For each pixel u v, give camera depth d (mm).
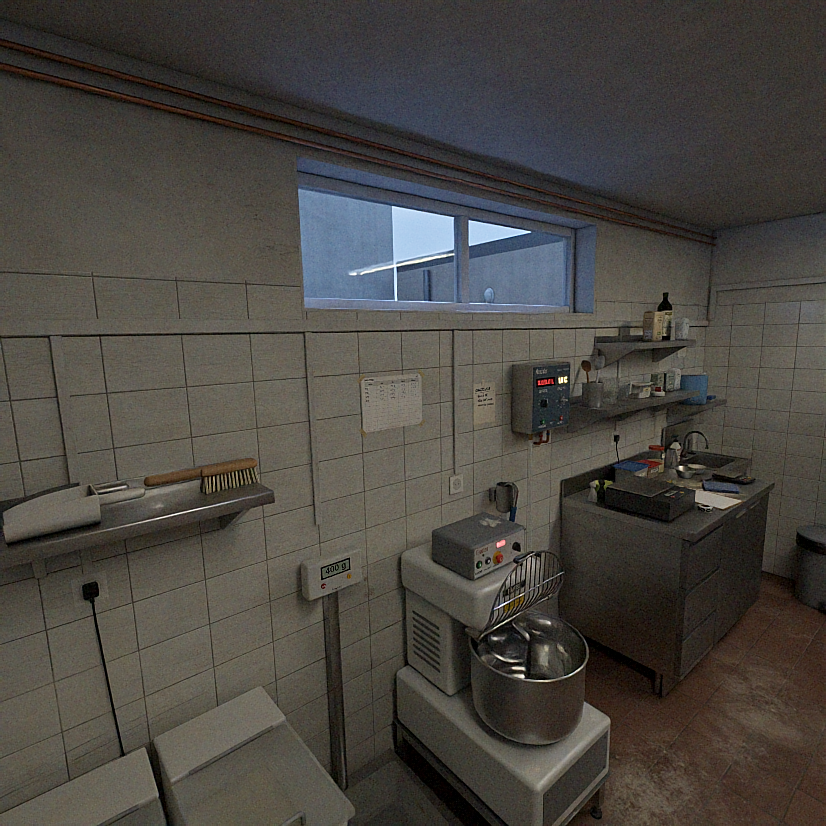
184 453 1459
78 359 1269
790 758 2079
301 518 1732
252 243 1519
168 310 1390
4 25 1112
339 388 1773
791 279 3330
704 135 1871
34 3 1060
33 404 1220
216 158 1426
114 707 1414
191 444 1471
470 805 1906
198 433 1478
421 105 1572
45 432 1241
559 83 1454
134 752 1390
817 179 2466
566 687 1576
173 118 1345
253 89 1446
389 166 1804
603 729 1733
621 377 3053
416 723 1960
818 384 3299
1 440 1189
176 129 1353
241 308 1519
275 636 1718
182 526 1479
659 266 3204
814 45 1290
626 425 3157
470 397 2211
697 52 1309
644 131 1820
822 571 3115
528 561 1862
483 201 2168
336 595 1758
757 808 1866
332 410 1764
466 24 1167
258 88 1441
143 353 1362
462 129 1763
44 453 1245
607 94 1529
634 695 2458
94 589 1327
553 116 1675
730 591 2694
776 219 3357
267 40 1211
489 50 1277
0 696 1242
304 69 1345
